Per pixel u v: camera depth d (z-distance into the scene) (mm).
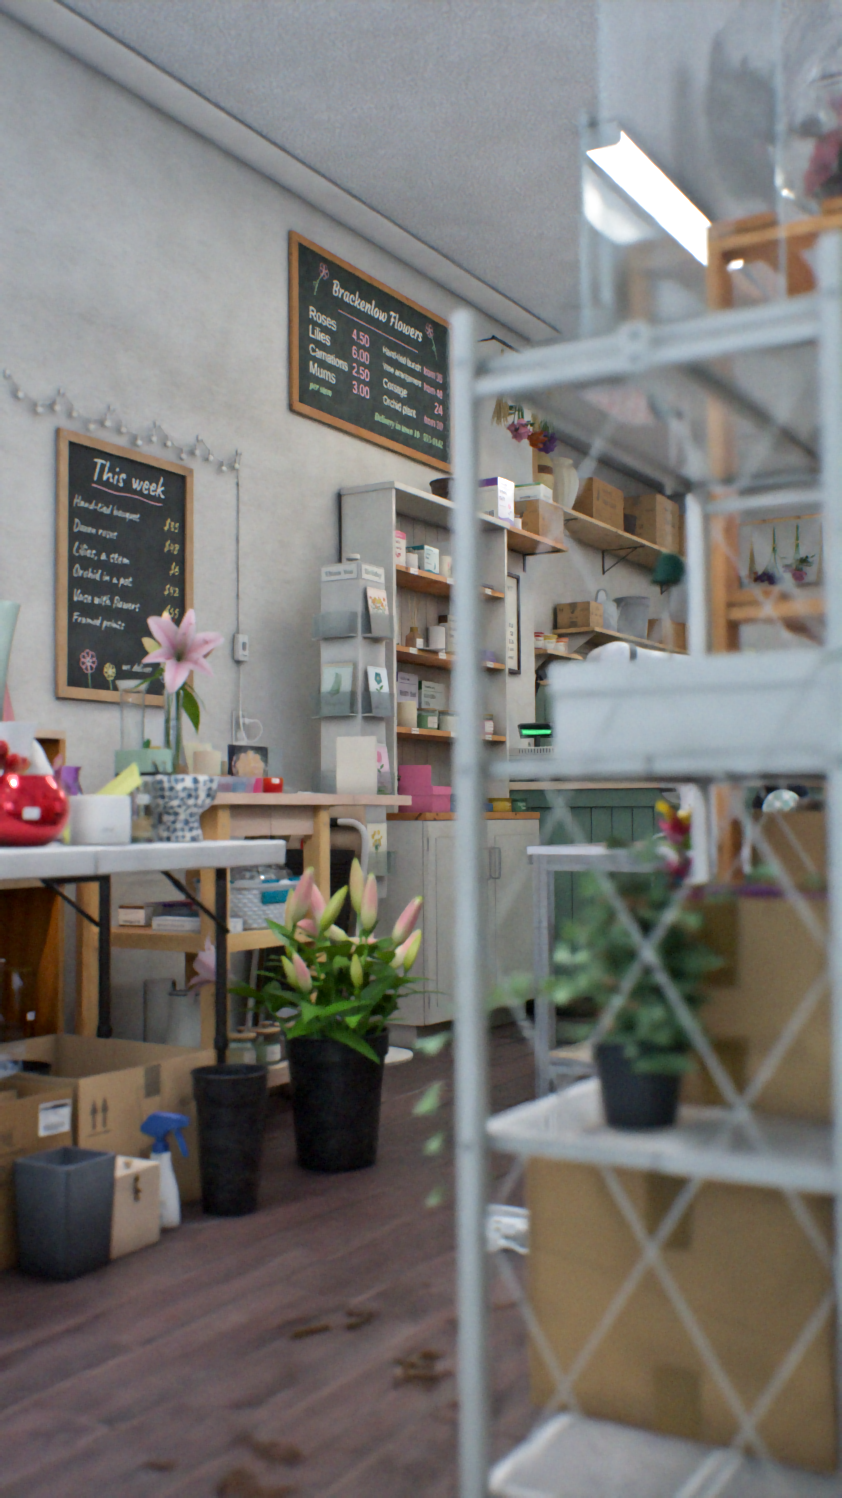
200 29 3928
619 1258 1523
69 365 3983
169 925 3535
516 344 6380
